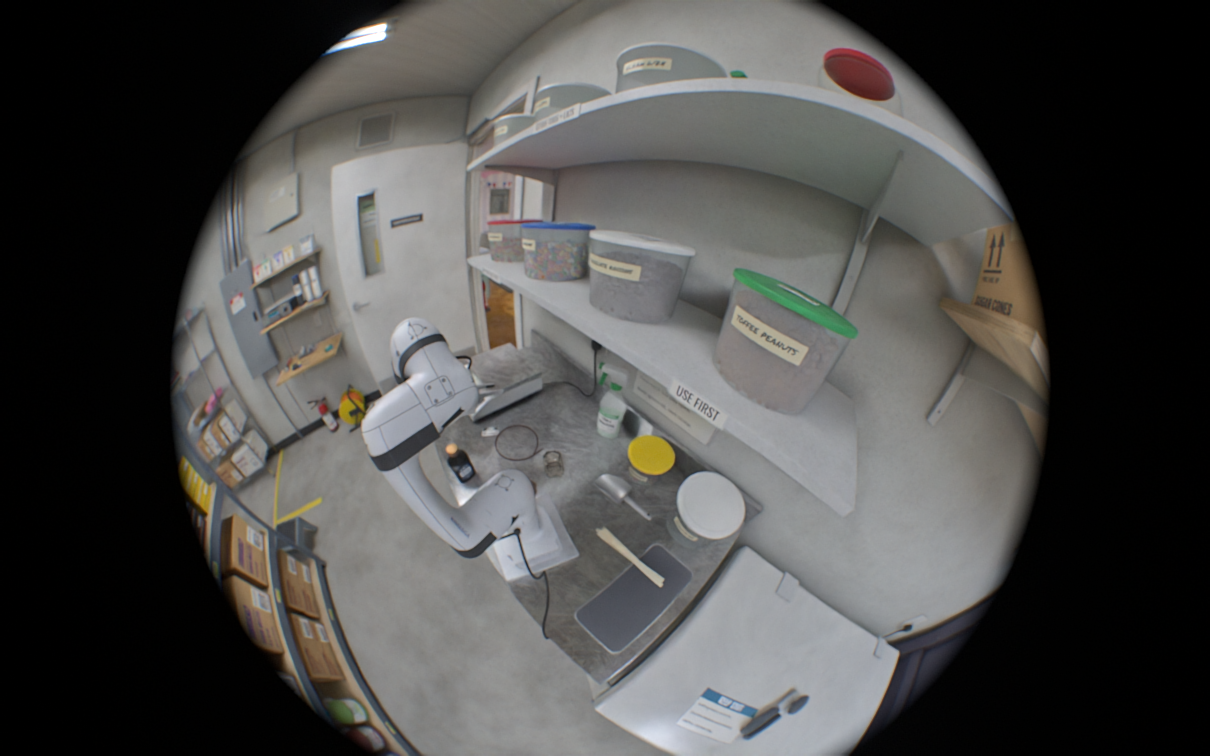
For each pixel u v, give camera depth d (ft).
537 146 1.215
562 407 3.023
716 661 0.979
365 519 3.219
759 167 0.902
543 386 3.277
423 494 0.744
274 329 2.063
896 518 0.865
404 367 0.828
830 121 0.221
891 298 0.733
